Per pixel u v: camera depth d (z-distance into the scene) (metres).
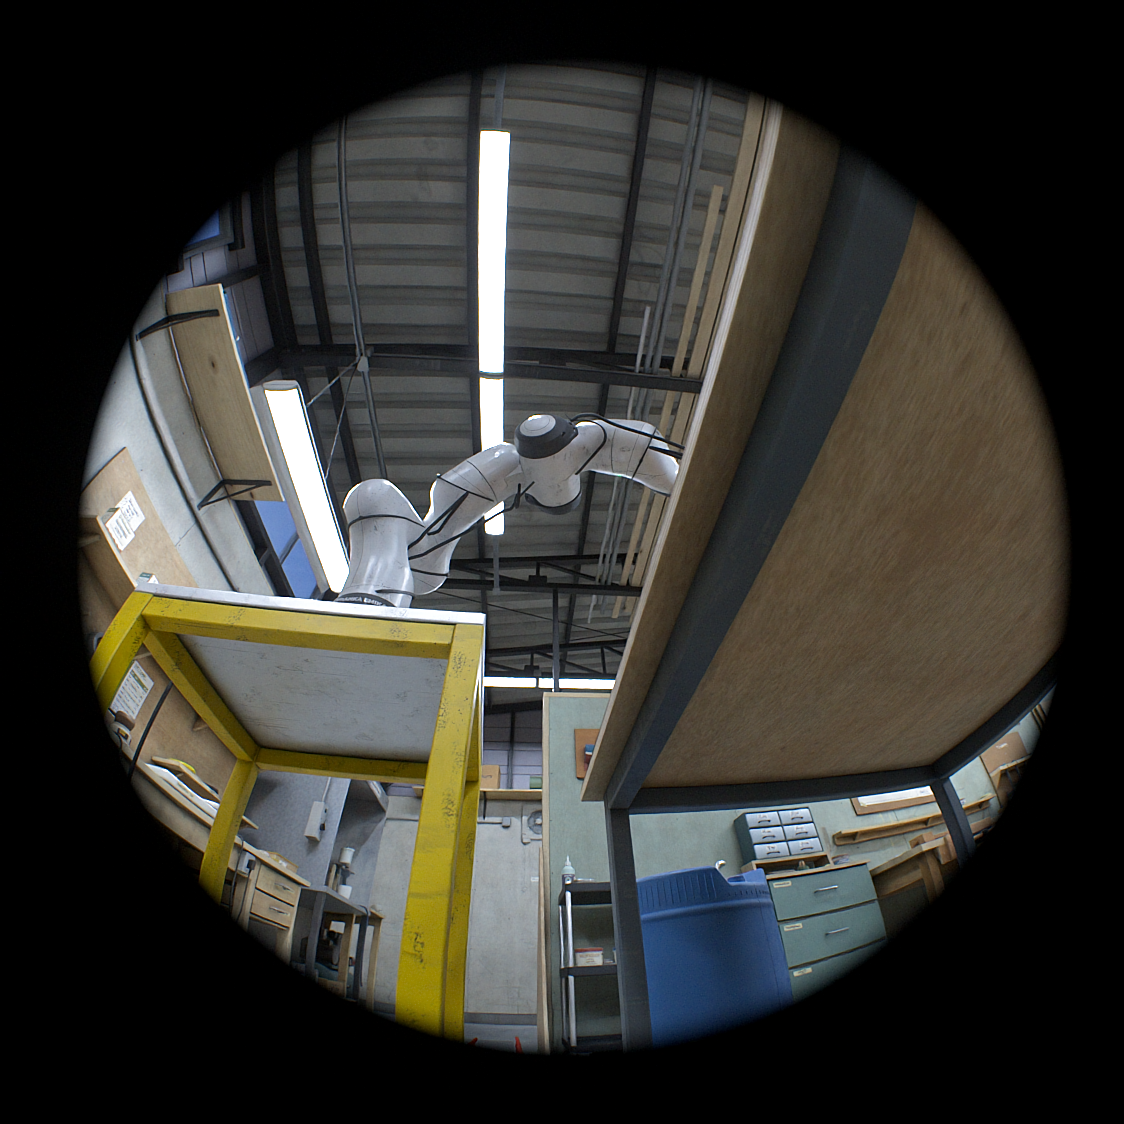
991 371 0.295
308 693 0.535
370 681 0.518
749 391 0.309
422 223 2.466
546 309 2.957
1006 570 0.455
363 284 2.625
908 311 0.269
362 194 2.280
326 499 2.119
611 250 2.752
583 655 5.917
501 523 3.375
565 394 3.389
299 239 2.362
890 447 0.343
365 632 0.424
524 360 2.998
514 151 2.280
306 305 2.636
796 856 2.313
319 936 2.928
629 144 2.384
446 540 0.795
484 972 3.897
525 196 2.460
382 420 3.268
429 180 2.310
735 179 2.094
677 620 0.473
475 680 0.404
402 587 0.690
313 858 2.180
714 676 0.561
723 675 0.560
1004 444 0.340
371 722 0.587
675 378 2.796
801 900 1.943
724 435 0.332
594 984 1.917
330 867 2.907
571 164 2.375
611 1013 1.810
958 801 0.814
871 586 0.458
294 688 0.526
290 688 0.526
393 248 2.571
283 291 2.485
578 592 4.097
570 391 3.380
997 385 0.302
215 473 2.078
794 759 0.774
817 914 1.902
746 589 0.392
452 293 2.829
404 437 3.400
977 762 2.994
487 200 1.995
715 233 2.761
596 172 2.429
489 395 2.687
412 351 2.822
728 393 0.310
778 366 0.289
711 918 0.779
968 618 0.513
